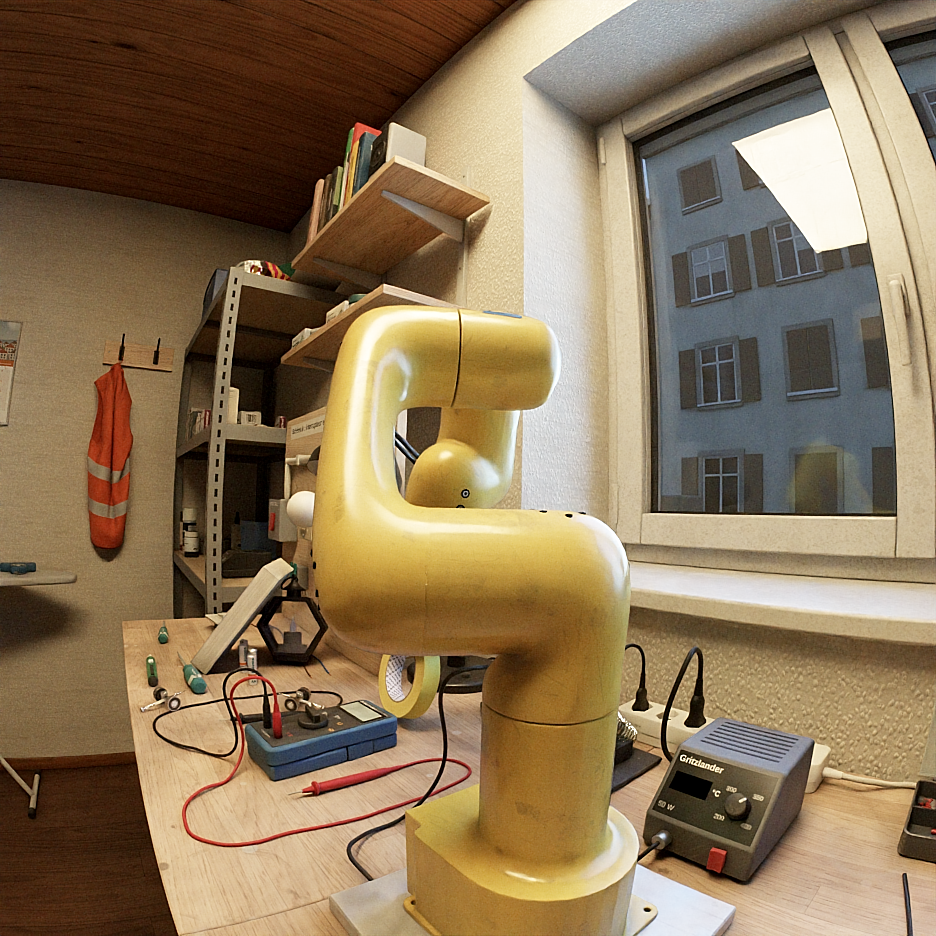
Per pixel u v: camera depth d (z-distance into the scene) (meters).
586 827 0.243
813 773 0.412
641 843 0.374
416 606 0.231
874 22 0.537
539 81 0.974
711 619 0.590
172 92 1.213
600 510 1.057
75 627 1.643
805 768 0.364
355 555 0.233
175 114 1.322
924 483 0.579
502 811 0.249
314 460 0.646
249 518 2.146
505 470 0.508
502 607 0.238
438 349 0.362
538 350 0.377
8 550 1.488
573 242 1.036
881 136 0.602
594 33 0.811
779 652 0.540
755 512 0.828
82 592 1.674
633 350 1.008
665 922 0.256
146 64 1.061
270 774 0.462
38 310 1.560
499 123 1.018
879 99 0.574
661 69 0.890
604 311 1.092
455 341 0.364
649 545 0.984
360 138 1.053
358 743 0.537
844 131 0.638
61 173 1.476
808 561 0.735
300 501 0.781
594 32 0.809
